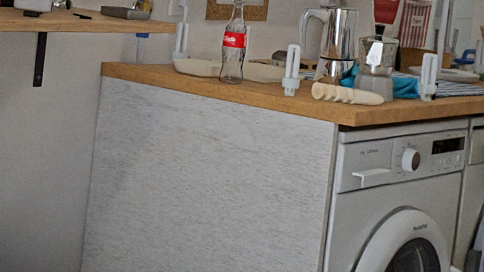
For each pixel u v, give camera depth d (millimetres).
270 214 2579
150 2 2961
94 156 2852
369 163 2618
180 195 2711
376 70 2692
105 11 2585
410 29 3500
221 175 2651
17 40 2620
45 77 2702
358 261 2659
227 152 2644
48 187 2751
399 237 2677
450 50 4132
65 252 2822
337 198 2535
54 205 2774
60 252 2809
